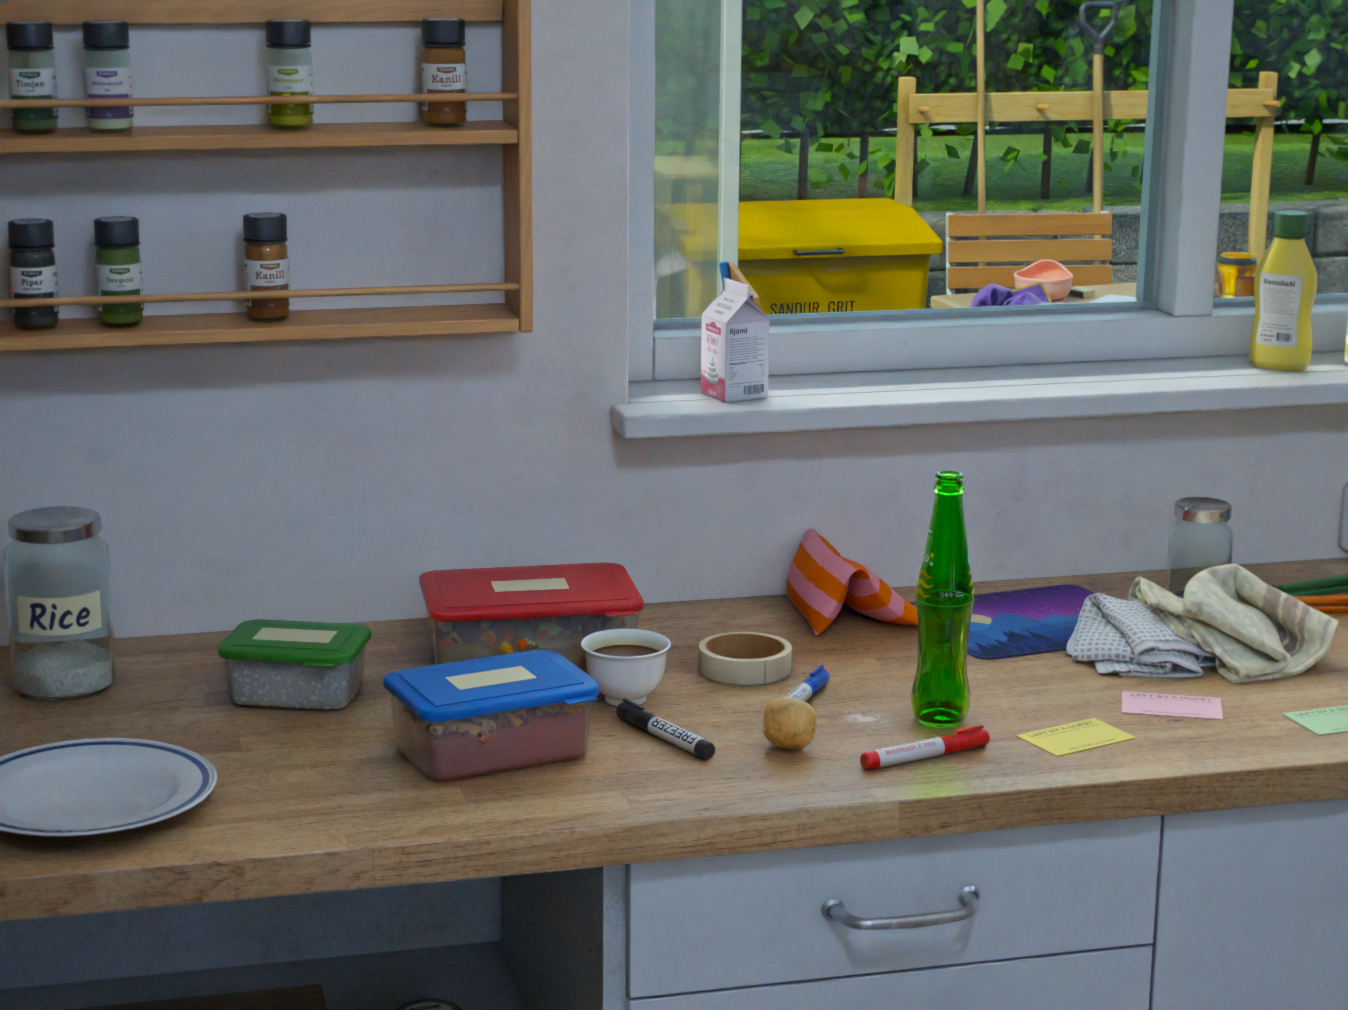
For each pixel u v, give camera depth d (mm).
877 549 2690
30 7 2311
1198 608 2437
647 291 2647
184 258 2423
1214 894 2224
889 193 8008
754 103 7994
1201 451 2756
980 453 2690
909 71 8148
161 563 2499
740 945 2118
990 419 2611
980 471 2696
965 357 2758
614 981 2120
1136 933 2214
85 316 2415
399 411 2518
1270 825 2219
